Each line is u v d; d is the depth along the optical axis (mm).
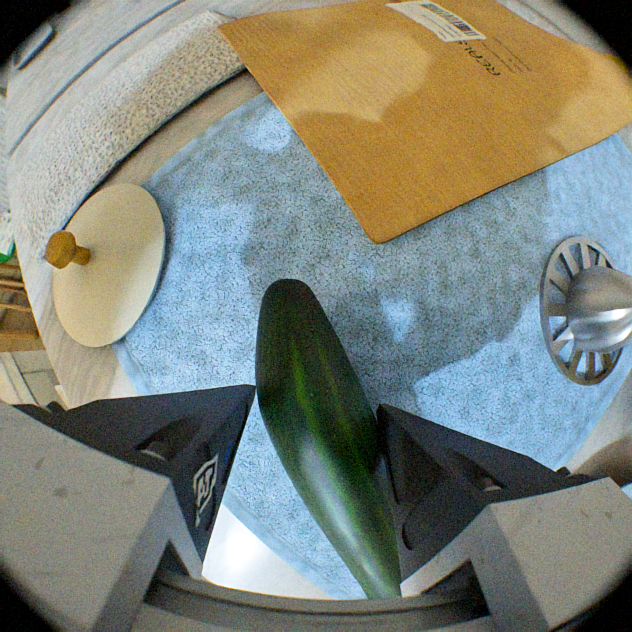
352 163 106
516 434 98
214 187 113
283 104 110
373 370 105
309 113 109
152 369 110
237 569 107
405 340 104
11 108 150
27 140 137
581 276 91
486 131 103
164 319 111
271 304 81
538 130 101
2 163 564
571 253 100
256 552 107
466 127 103
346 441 68
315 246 108
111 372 116
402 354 104
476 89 104
